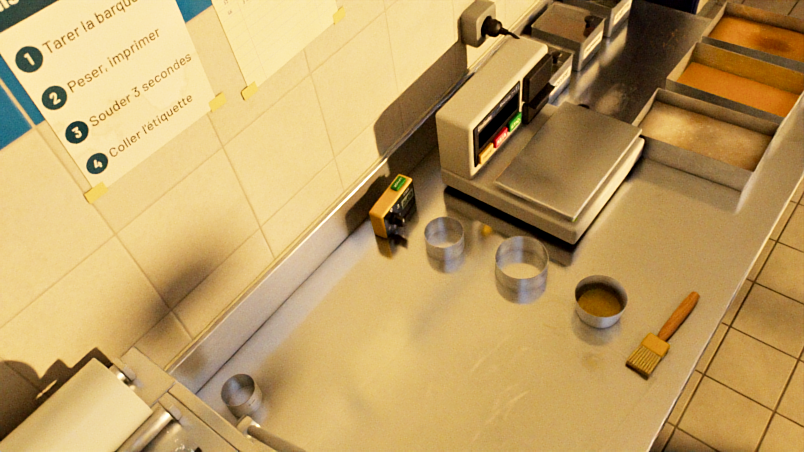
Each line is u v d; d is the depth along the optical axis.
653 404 1.112
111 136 0.865
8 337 0.874
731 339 2.133
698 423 1.981
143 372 0.954
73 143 0.827
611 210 1.371
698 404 2.016
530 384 1.155
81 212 0.879
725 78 1.558
